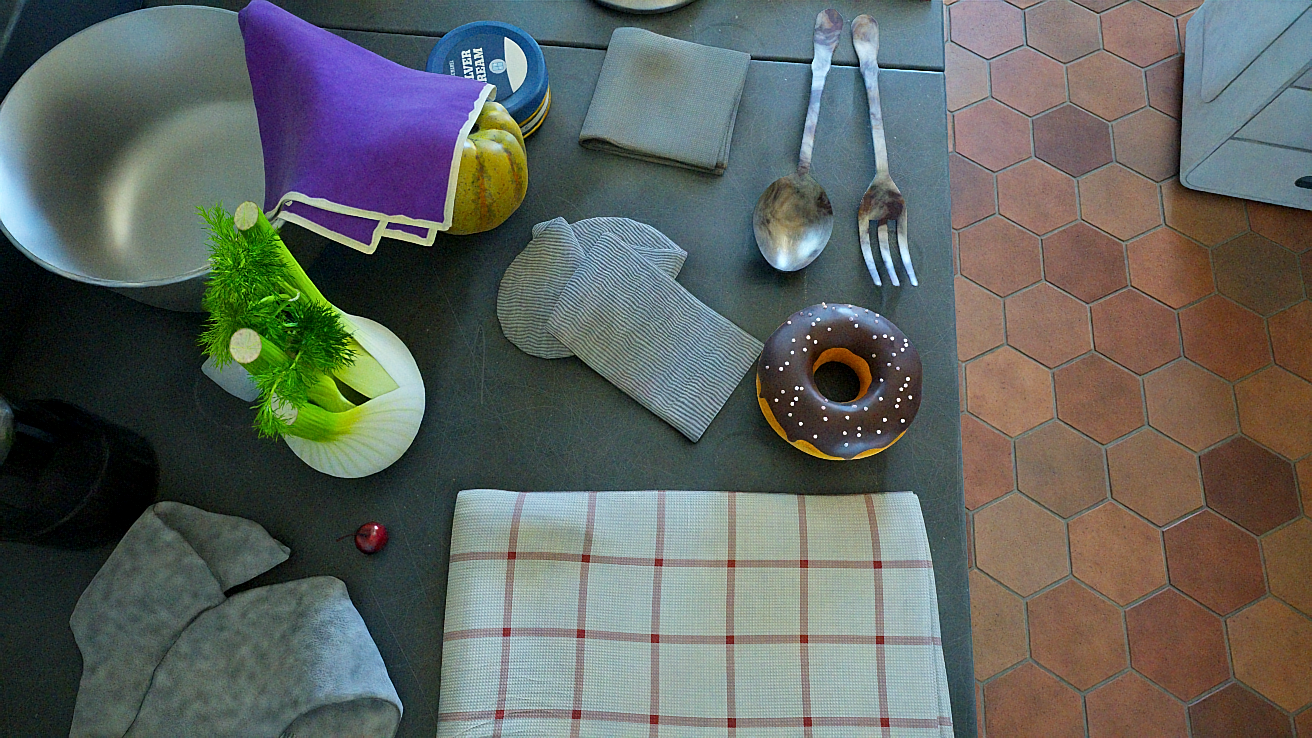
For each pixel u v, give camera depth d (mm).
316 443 449
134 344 550
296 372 385
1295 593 1393
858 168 600
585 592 493
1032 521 1428
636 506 512
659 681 477
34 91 513
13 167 503
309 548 507
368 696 453
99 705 469
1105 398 1504
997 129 1696
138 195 578
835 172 599
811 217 580
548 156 602
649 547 502
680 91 616
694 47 630
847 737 468
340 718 470
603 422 534
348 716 470
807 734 468
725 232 582
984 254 1600
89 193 556
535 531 497
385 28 639
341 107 498
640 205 589
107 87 546
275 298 371
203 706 467
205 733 463
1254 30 1468
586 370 546
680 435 532
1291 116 1414
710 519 508
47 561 503
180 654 474
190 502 516
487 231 581
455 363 547
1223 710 1331
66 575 501
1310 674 1351
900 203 582
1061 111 1711
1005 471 1457
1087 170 1664
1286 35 1381
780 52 634
